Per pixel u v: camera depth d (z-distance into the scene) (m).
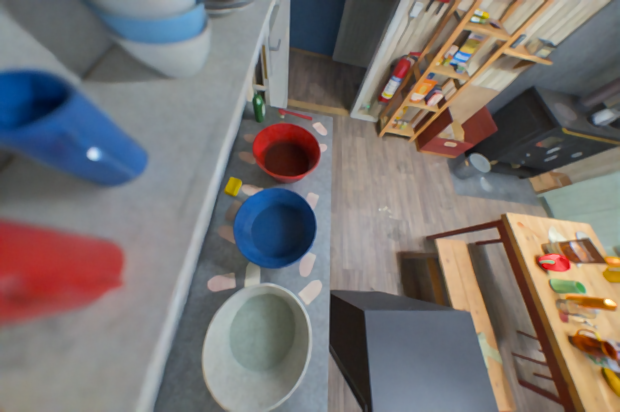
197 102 0.273
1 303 0.100
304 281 0.698
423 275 1.675
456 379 0.679
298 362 0.530
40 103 0.163
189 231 0.200
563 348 0.875
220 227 0.725
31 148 0.135
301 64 2.634
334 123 2.268
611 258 1.090
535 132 1.713
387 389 0.634
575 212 1.975
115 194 0.203
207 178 0.228
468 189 2.186
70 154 0.152
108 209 0.196
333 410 1.208
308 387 0.577
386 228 1.805
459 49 1.499
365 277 1.584
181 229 0.199
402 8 1.371
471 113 2.150
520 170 2.330
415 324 0.732
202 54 0.266
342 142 2.163
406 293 1.586
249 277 0.672
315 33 2.570
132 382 0.148
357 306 0.814
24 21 0.199
